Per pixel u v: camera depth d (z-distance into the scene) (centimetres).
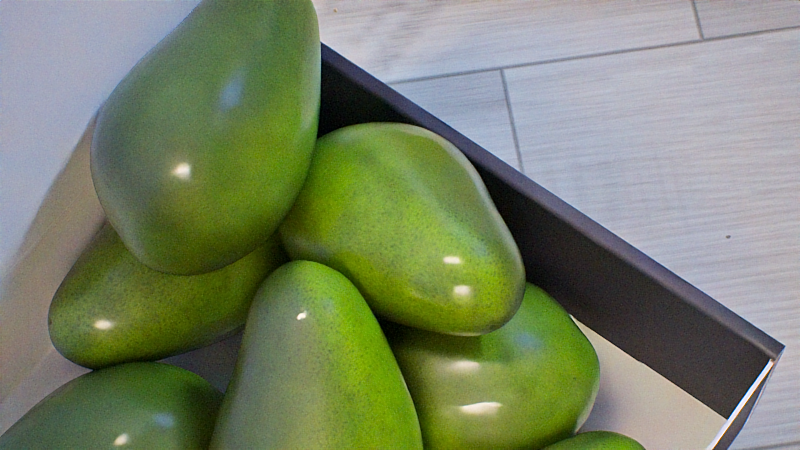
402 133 64.6
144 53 63.5
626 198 74.8
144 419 63.2
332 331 60.3
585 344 66.3
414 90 76.9
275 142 61.3
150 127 60.0
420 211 61.5
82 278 65.4
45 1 54.8
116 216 61.7
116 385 64.1
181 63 61.0
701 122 76.2
